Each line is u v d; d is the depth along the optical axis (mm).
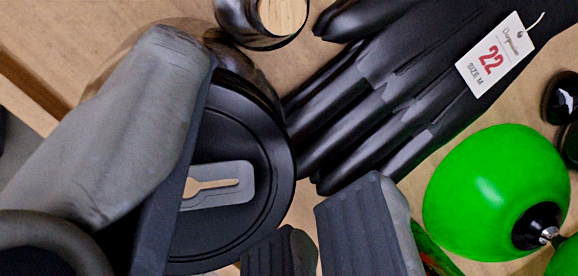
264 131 123
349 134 235
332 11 220
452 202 278
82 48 208
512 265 354
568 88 268
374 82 225
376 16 209
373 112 231
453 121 245
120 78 60
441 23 216
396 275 74
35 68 207
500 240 269
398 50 218
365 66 219
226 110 119
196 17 215
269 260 103
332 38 212
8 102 190
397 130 240
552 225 258
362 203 90
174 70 58
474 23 221
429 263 224
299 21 127
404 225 84
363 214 88
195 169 122
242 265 111
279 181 131
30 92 196
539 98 289
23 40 201
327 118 229
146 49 59
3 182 998
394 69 223
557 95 271
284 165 129
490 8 220
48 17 199
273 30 126
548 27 237
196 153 121
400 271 74
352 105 232
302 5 125
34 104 193
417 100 234
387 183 90
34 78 207
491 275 353
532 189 260
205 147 121
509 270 356
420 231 259
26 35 200
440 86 232
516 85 280
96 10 203
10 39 199
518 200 260
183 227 130
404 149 249
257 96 126
